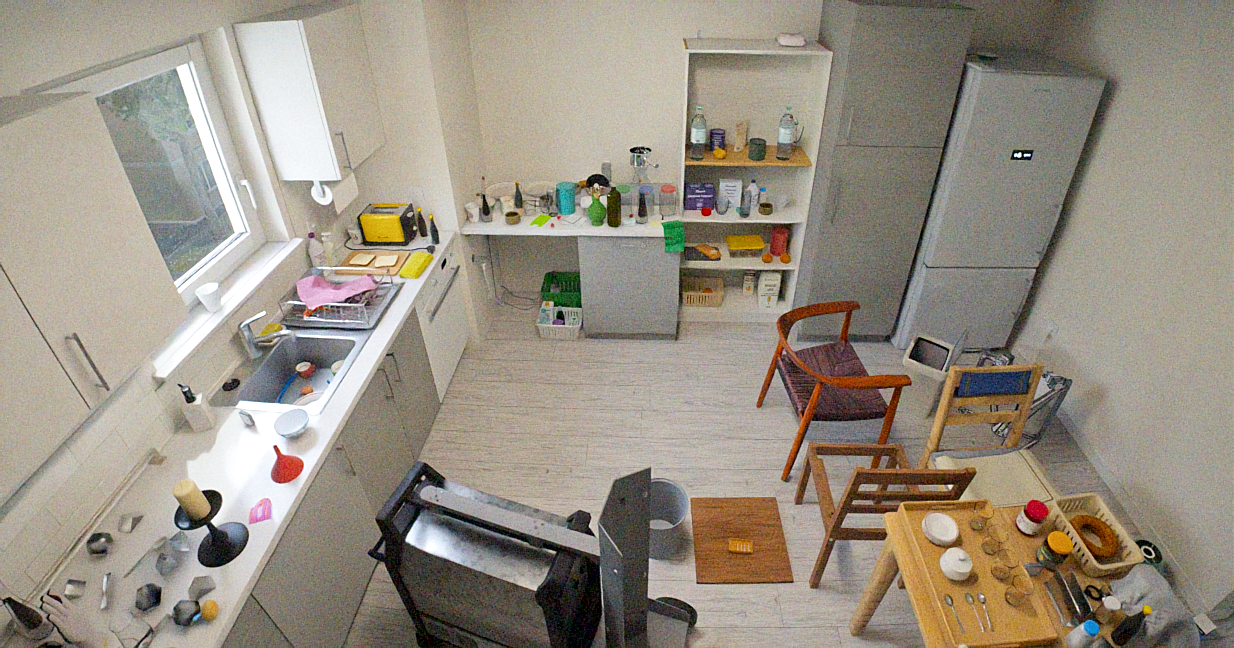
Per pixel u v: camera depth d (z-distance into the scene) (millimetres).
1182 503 2106
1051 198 2856
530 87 3401
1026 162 2763
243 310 2248
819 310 2818
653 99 3408
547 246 3957
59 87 1506
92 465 1513
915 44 2603
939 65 2645
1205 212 2088
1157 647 1276
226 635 1300
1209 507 1970
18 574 1242
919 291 3192
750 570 2289
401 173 2998
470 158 3346
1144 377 2387
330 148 2397
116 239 1333
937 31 2567
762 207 3429
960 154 2764
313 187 2534
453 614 1743
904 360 2947
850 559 2328
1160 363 2299
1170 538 2143
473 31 3246
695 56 3245
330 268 2597
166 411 1823
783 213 3477
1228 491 1892
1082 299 2835
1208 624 1809
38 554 1307
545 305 3673
